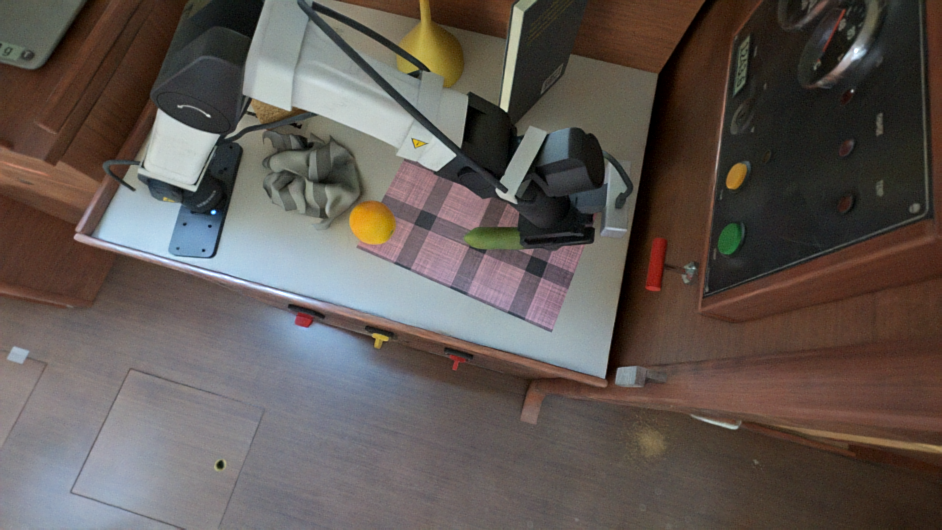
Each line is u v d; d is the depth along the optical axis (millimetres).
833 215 247
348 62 336
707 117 559
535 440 1375
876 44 249
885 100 231
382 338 967
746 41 416
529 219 521
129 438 1367
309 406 1398
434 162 403
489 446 1369
